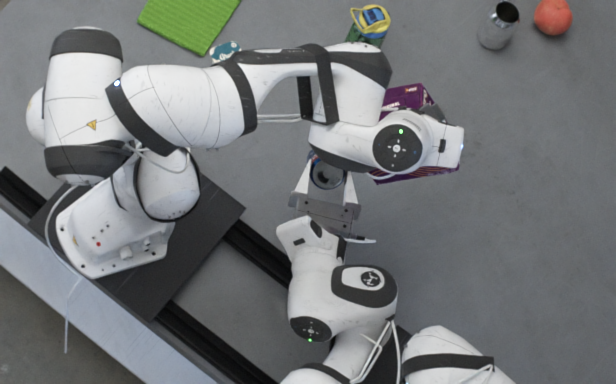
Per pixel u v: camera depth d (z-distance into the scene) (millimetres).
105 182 2315
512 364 2475
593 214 2632
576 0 2827
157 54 2577
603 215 2636
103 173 1737
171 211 2035
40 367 3134
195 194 2047
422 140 1844
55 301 2969
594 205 2640
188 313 2349
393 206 2551
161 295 2345
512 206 2602
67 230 2345
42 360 3141
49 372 3134
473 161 2623
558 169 2655
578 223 2617
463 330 2482
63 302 2972
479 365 1998
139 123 1697
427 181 2586
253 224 2481
